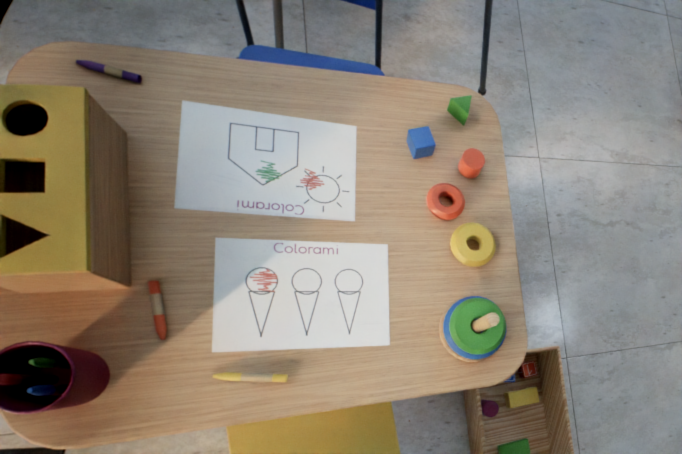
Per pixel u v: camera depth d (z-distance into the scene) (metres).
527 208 1.276
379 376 0.614
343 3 1.155
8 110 0.431
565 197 1.332
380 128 0.666
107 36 0.941
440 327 0.646
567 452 1.077
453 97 0.721
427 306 0.654
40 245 0.424
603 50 1.477
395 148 0.671
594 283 1.326
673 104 1.565
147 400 0.511
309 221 0.608
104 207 0.477
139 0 0.975
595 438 1.252
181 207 0.552
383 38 1.184
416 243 0.662
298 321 0.584
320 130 0.631
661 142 1.515
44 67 0.517
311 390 0.579
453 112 0.705
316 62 0.820
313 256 0.603
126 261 0.513
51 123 0.441
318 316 0.595
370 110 0.664
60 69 0.524
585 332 1.290
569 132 1.373
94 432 0.488
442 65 1.240
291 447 0.714
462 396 1.125
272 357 0.567
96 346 0.500
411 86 0.695
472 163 0.678
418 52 1.217
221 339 0.548
